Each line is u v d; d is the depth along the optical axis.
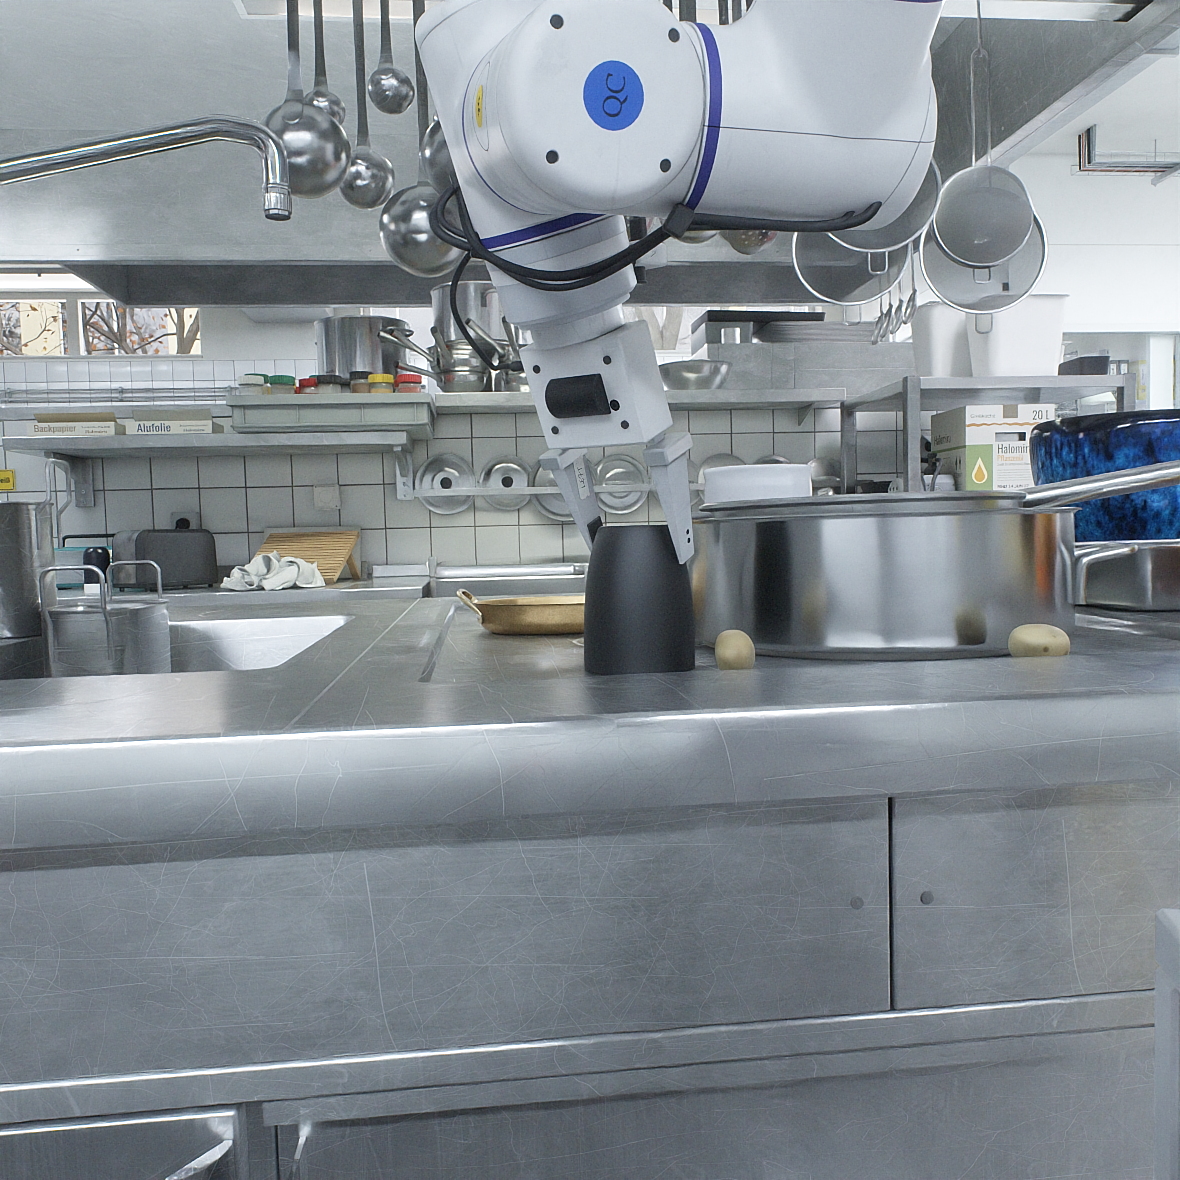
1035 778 0.530
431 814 0.496
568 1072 0.542
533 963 0.537
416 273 1.557
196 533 3.038
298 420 3.035
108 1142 0.517
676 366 3.442
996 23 2.599
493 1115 0.562
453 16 0.590
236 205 3.400
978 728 0.525
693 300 4.913
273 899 0.520
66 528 3.363
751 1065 0.552
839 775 0.518
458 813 0.497
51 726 0.517
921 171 0.567
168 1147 0.521
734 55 0.524
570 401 0.704
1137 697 0.535
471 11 0.587
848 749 0.518
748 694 0.557
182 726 0.507
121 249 3.330
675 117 0.487
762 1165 0.581
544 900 0.535
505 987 0.536
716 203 0.559
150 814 0.481
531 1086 0.539
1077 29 2.256
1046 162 5.732
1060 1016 0.572
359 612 1.273
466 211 0.669
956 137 2.833
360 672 0.695
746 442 3.602
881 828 0.554
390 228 1.509
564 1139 0.567
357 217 3.445
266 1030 0.523
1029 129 2.432
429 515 3.495
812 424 3.624
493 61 0.512
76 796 0.477
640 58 0.474
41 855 0.506
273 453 3.353
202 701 0.586
